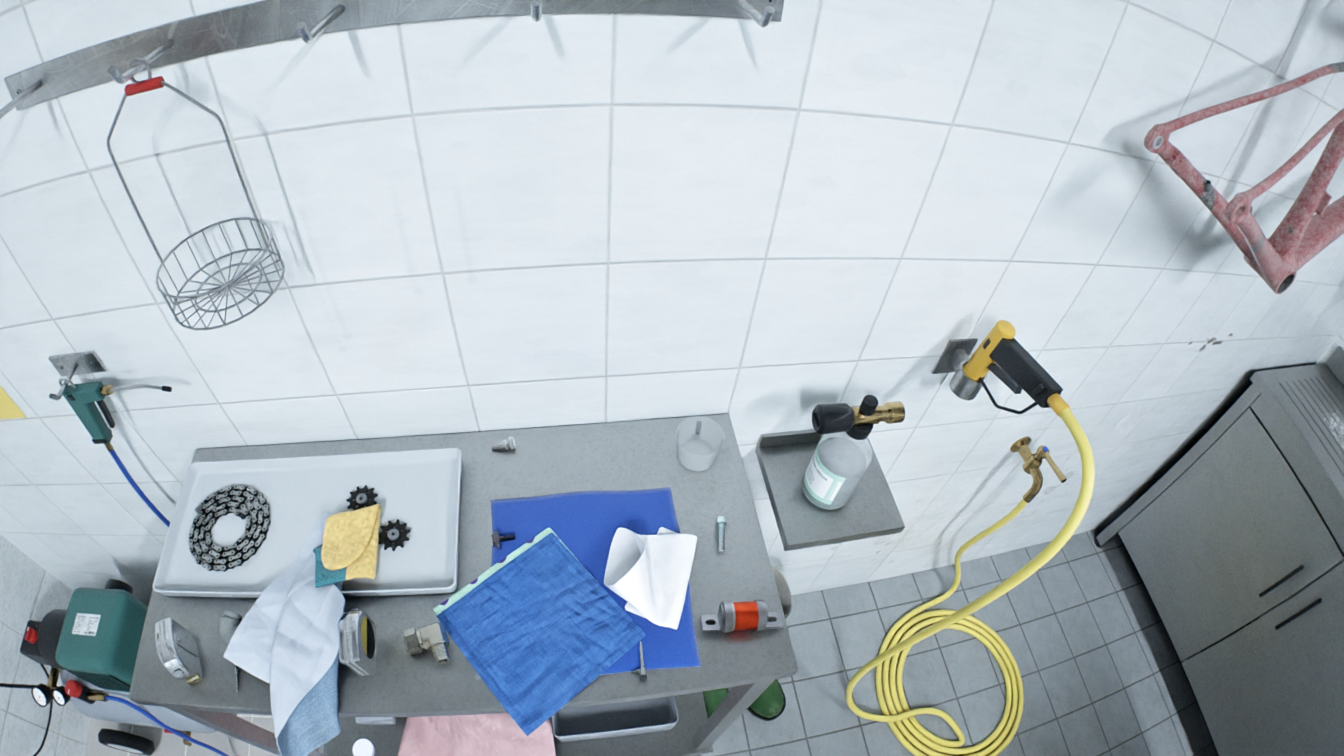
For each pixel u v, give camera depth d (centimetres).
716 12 49.9
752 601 72.6
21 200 46.8
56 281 55.9
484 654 68.0
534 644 69.5
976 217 73.1
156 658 61.1
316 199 57.9
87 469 83.3
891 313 85.0
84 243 53.6
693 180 64.3
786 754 139.0
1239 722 114.0
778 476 101.0
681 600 73.4
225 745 118.1
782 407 98.3
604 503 83.7
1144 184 71.0
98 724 112.3
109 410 74.1
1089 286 86.6
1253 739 107.7
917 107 60.1
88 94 41.8
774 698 144.1
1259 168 69.6
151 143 48.0
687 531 82.0
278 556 73.4
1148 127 63.5
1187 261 85.1
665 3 48.7
